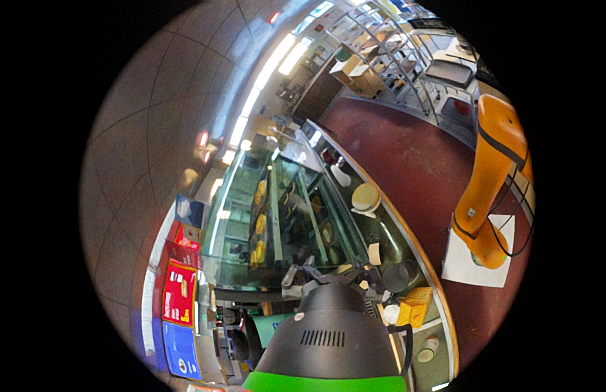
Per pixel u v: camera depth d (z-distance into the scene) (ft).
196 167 6.829
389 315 1.140
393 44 1.598
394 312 1.113
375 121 5.931
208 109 4.839
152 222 2.839
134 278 1.312
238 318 4.144
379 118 5.708
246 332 0.953
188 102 2.790
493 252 0.356
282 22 3.560
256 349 0.785
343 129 8.270
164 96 1.424
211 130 6.922
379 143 5.538
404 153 4.346
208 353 2.498
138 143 1.303
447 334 0.472
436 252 2.680
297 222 2.484
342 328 0.182
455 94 1.887
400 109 4.570
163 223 3.931
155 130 1.814
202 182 9.391
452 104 1.863
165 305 2.761
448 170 2.737
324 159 3.102
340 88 9.291
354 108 7.693
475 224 0.592
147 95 0.801
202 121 4.907
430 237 2.990
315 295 0.358
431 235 2.977
